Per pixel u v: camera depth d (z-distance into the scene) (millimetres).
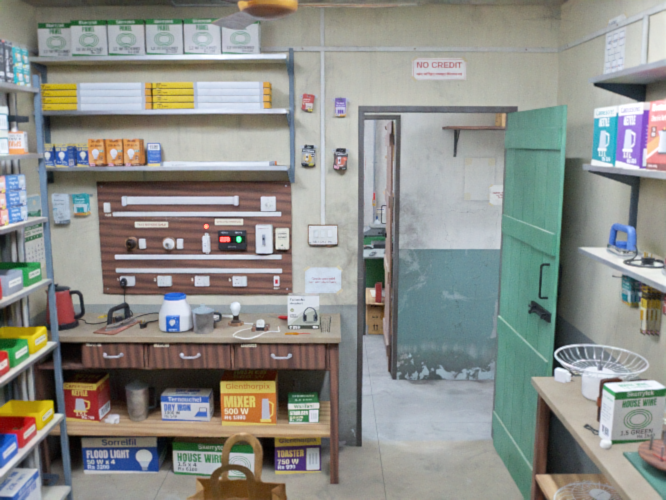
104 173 3636
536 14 3479
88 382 3524
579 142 3226
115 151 3424
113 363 3349
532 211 3170
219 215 3644
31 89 2832
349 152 3612
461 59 3521
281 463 3572
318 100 3564
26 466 3298
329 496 3353
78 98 3373
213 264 3704
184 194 3635
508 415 3578
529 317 3223
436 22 3489
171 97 3372
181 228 3669
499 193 4775
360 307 3761
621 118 2255
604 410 2135
